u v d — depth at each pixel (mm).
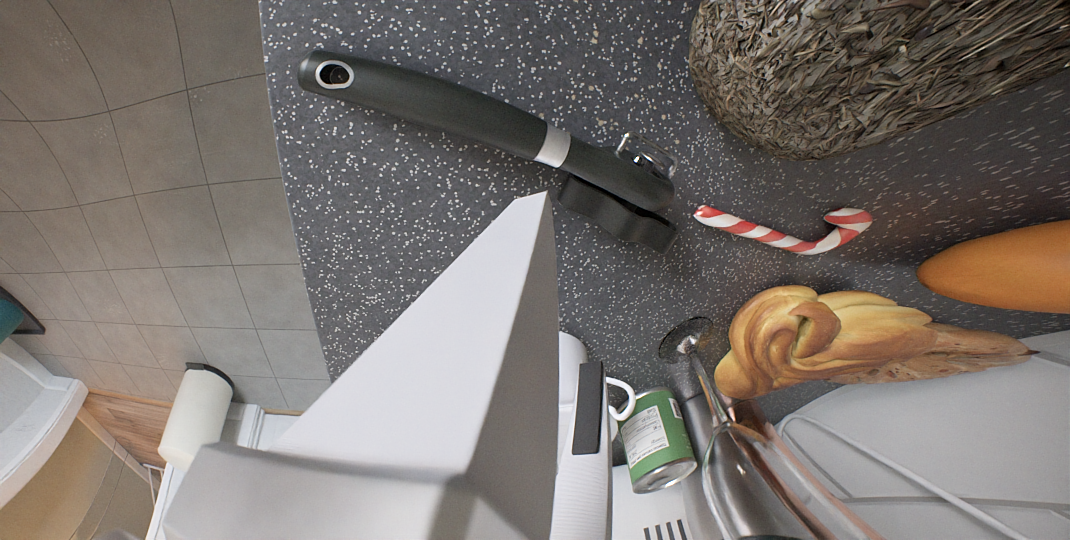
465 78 181
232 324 1633
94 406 2295
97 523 2319
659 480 314
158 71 928
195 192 1221
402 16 160
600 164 171
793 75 116
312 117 195
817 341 240
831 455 383
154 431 2410
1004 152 193
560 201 201
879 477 356
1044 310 218
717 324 292
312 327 1632
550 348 56
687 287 265
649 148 198
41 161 1085
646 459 309
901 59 116
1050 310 217
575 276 261
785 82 117
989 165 197
